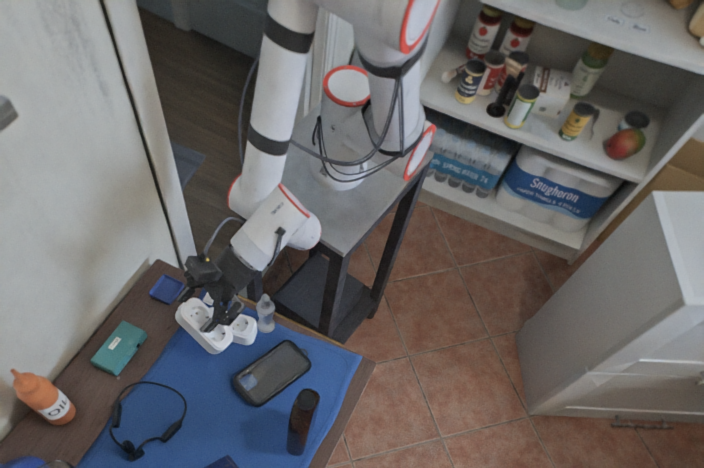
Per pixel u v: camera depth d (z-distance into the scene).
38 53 0.756
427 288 2.168
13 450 1.002
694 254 1.330
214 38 2.642
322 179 1.277
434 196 2.304
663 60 1.578
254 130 0.922
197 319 1.026
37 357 1.022
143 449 1.019
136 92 0.934
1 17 0.692
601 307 1.569
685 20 1.631
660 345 1.448
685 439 1.971
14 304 0.907
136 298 1.160
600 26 1.603
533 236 2.254
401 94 0.870
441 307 2.134
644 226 1.423
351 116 1.127
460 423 1.924
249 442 1.042
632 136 1.823
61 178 0.881
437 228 2.304
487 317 2.130
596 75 1.926
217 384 1.090
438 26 1.836
